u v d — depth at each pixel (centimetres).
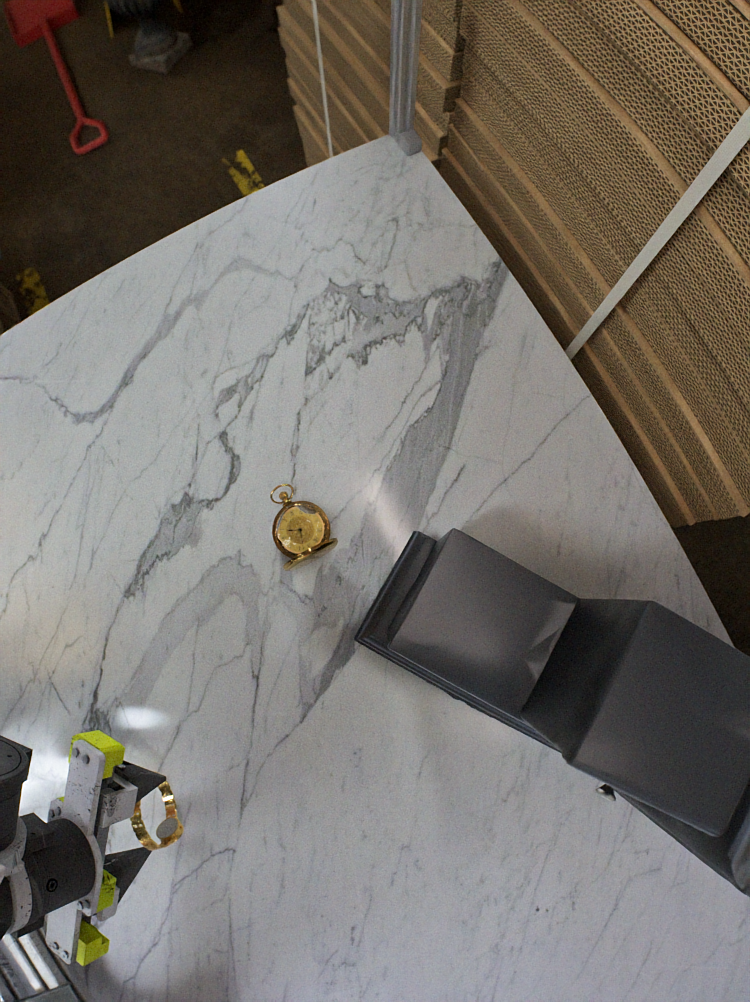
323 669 43.8
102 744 31.4
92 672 43.2
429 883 41.1
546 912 40.8
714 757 23.1
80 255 147.5
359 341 48.3
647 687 23.6
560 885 41.2
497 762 42.9
